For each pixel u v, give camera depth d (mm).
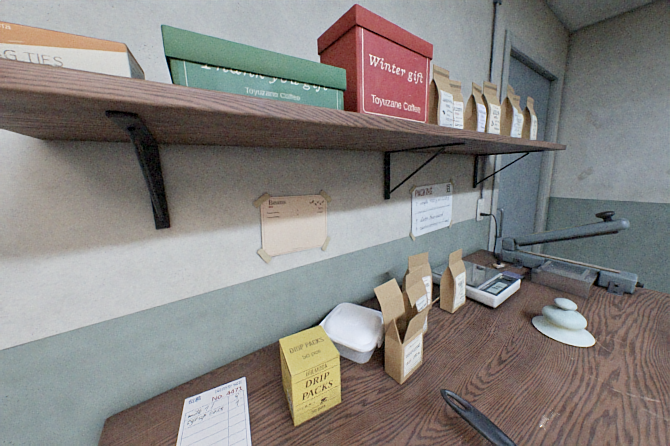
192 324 528
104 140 394
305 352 459
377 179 807
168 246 485
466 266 971
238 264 572
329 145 568
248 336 608
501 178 1464
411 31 814
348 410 456
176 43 238
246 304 594
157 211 427
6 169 356
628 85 1594
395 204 876
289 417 446
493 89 797
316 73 321
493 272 908
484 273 902
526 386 495
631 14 1550
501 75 1235
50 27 363
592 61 1715
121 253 444
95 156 409
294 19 578
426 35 861
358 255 797
